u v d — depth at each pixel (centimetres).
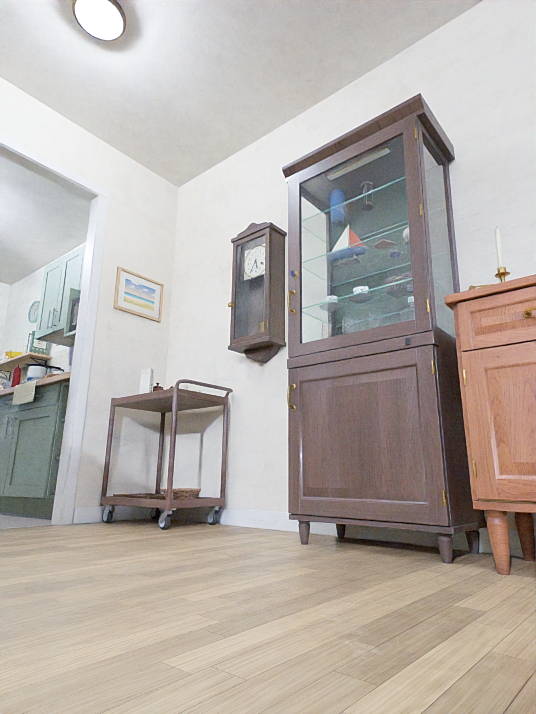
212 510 263.0
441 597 109.1
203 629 83.4
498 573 138.9
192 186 359.0
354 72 266.5
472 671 67.8
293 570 136.7
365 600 104.7
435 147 207.1
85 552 167.0
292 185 229.7
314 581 122.7
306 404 197.6
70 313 364.6
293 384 203.5
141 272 329.9
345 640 78.8
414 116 191.7
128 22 240.4
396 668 67.9
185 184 365.9
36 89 282.3
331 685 62.0
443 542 154.7
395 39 247.4
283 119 300.5
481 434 143.7
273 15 235.4
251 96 283.2
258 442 263.5
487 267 200.4
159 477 305.4
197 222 345.3
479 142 214.6
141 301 324.4
